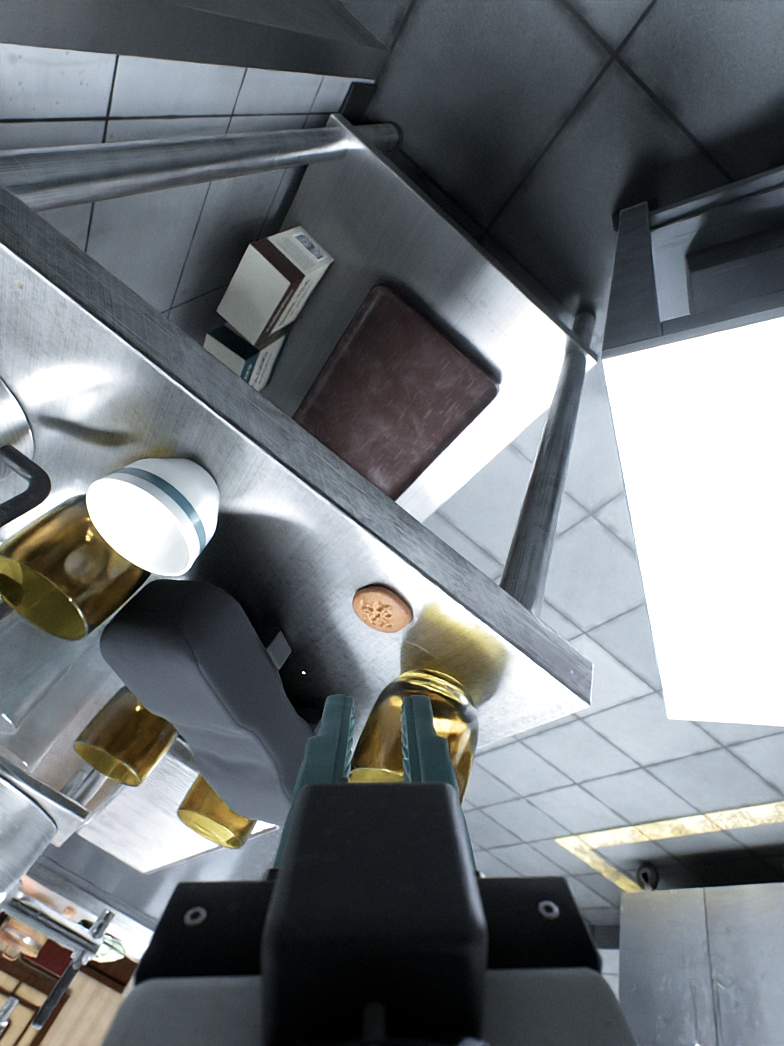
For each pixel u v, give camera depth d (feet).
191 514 0.979
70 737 2.591
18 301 0.988
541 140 2.848
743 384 1.062
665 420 1.156
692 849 6.553
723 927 5.684
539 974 0.288
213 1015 0.260
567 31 2.562
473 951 0.235
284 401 3.482
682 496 1.248
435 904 0.248
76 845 5.780
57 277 0.949
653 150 2.721
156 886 6.016
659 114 2.632
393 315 2.850
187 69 1.718
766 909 5.474
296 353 3.232
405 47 2.801
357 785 0.337
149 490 0.934
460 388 2.977
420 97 2.909
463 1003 0.236
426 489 3.532
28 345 1.049
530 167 2.935
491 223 3.163
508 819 7.691
